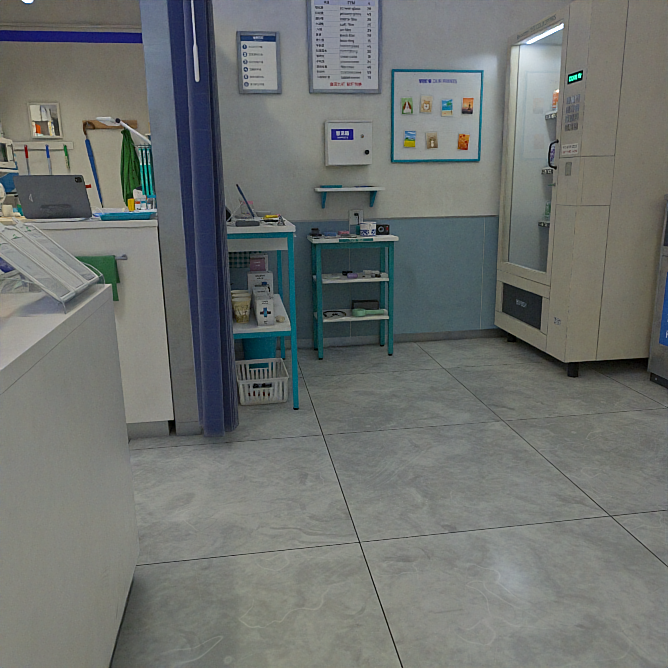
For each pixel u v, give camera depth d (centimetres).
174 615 149.4
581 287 307.1
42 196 229.1
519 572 163.4
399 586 158.6
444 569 165.3
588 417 269.0
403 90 361.6
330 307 387.2
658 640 138.5
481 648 137.1
